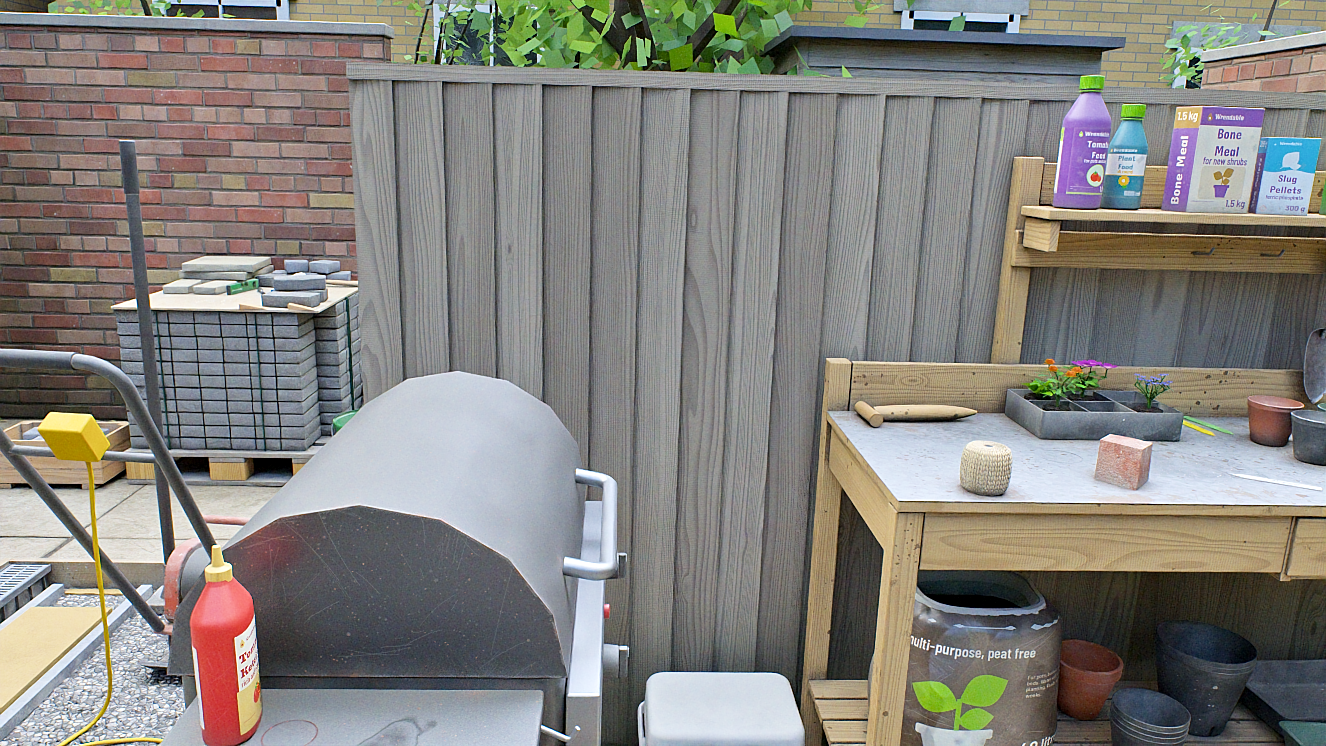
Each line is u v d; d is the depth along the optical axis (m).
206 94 4.265
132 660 2.419
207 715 0.876
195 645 0.862
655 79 1.800
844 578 2.067
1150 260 1.854
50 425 1.789
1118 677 1.885
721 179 1.853
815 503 1.996
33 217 4.373
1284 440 1.731
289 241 4.439
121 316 3.628
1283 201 1.740
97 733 2.090
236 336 3.667
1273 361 1.989
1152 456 1.661
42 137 4.288
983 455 1.428
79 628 2.492
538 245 1.869
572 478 1.390
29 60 4.202
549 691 1.009
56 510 1.997
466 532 0.959
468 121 1.811
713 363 1.942
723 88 1.809
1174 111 1.857
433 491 1.016
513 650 0.988
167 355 3.672
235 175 4.360
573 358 1.929
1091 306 1.939
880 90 1.820
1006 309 1.886
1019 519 1.442
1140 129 1.732
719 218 1.871
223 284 3.996
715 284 1.903
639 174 1.851
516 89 1.800
